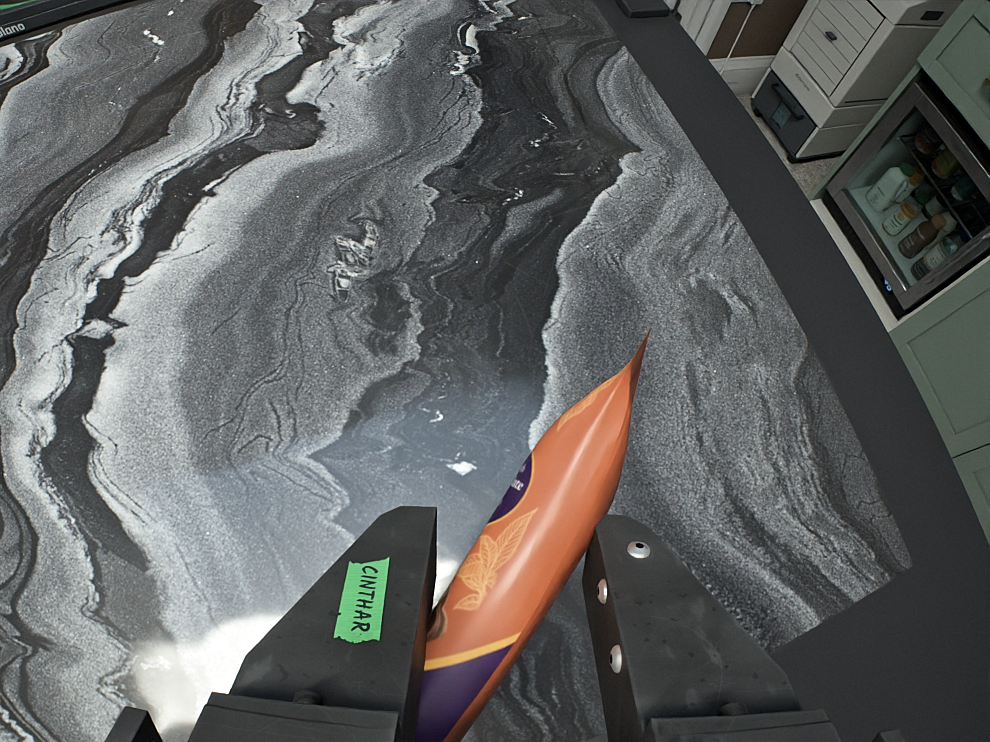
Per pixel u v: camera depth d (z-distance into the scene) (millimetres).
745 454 439
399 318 454
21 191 469
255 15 586
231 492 389
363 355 439
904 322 1426
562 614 381
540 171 527
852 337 496
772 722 89
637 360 162
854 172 1446
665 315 480
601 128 559
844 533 421
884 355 492
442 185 510
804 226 541
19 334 415
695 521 415
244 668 104
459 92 559
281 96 537
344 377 431
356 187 500
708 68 622
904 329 1432
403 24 596
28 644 328
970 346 1244
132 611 349
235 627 355
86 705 319
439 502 403
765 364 472
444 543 392
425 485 406
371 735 86
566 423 153
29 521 361
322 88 545
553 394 443
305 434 411
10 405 392
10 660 322
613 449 149
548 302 473
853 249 1597
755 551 410
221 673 342
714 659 111
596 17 636
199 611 356
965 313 1236
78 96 521
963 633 396
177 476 389
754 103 1858
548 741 347
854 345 492
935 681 379
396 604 124
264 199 486
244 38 569
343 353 438
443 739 134
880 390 477
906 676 379
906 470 449
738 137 580
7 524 357
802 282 513
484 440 423
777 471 436
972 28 982
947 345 1313
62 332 420
